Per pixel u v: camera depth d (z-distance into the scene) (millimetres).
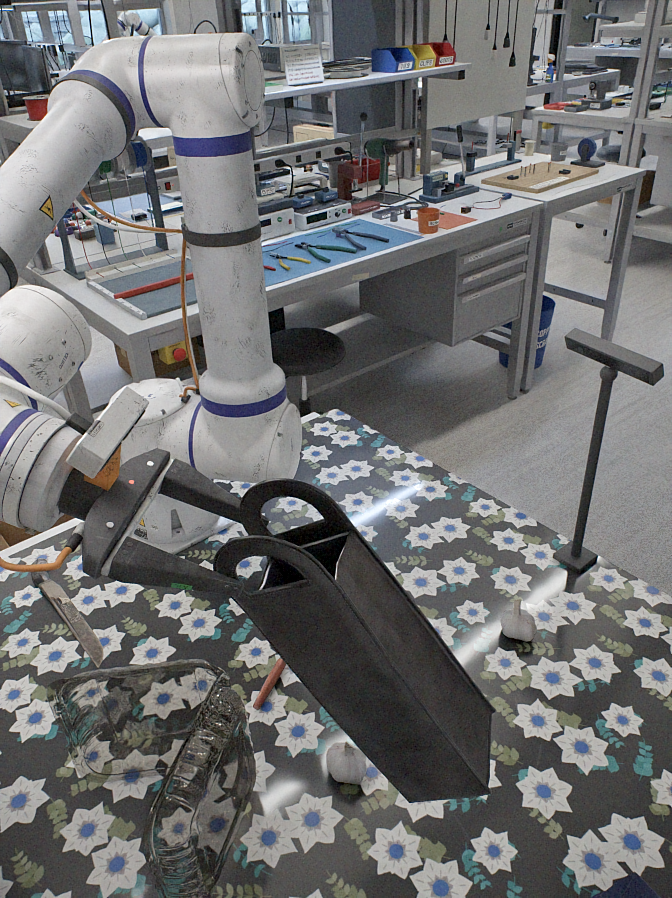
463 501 1526
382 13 3212
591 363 3653
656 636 1197
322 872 904
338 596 594
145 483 637
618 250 3476
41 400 559
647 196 5038
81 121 943
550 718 1074
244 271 1145
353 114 3594
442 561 1372
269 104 2535
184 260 1189
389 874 898
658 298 4324
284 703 1117
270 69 2973
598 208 4973
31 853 941
